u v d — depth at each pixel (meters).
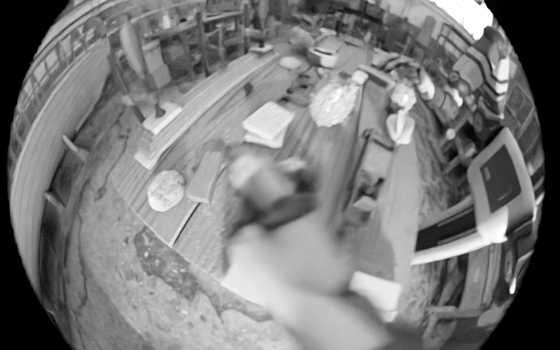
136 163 0.263
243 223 0.074
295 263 0.052
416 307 0.686
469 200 0.324
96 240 0.750
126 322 0.494
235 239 0.069
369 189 0.237
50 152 0.440
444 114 0.214
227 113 0.340
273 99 0.374
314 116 0.309
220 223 0.228
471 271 0.426
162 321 0.600
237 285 0.156
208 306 0.720
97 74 0.915
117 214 0.903
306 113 0.357
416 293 0.753
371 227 0.238
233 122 0.327
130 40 0.113
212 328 0.648
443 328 0.399
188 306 0.700
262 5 0.304
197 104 0.314
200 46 0.319
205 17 1.420
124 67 2.395
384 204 0.260
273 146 0.297
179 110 0.271
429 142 1.613
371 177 0.286
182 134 0.305
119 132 1.314
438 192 1.228
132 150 1.207
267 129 0.282
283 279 0.053
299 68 0.476
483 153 0.201
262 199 0.070
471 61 0.107
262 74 0.436
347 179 0.280
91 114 1.496
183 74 1.893
